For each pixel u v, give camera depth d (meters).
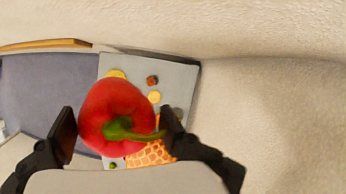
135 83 0.446
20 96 0.912
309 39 0.064
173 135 0.087
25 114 0.999
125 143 0.108
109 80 0.093
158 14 0.121
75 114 1.218
